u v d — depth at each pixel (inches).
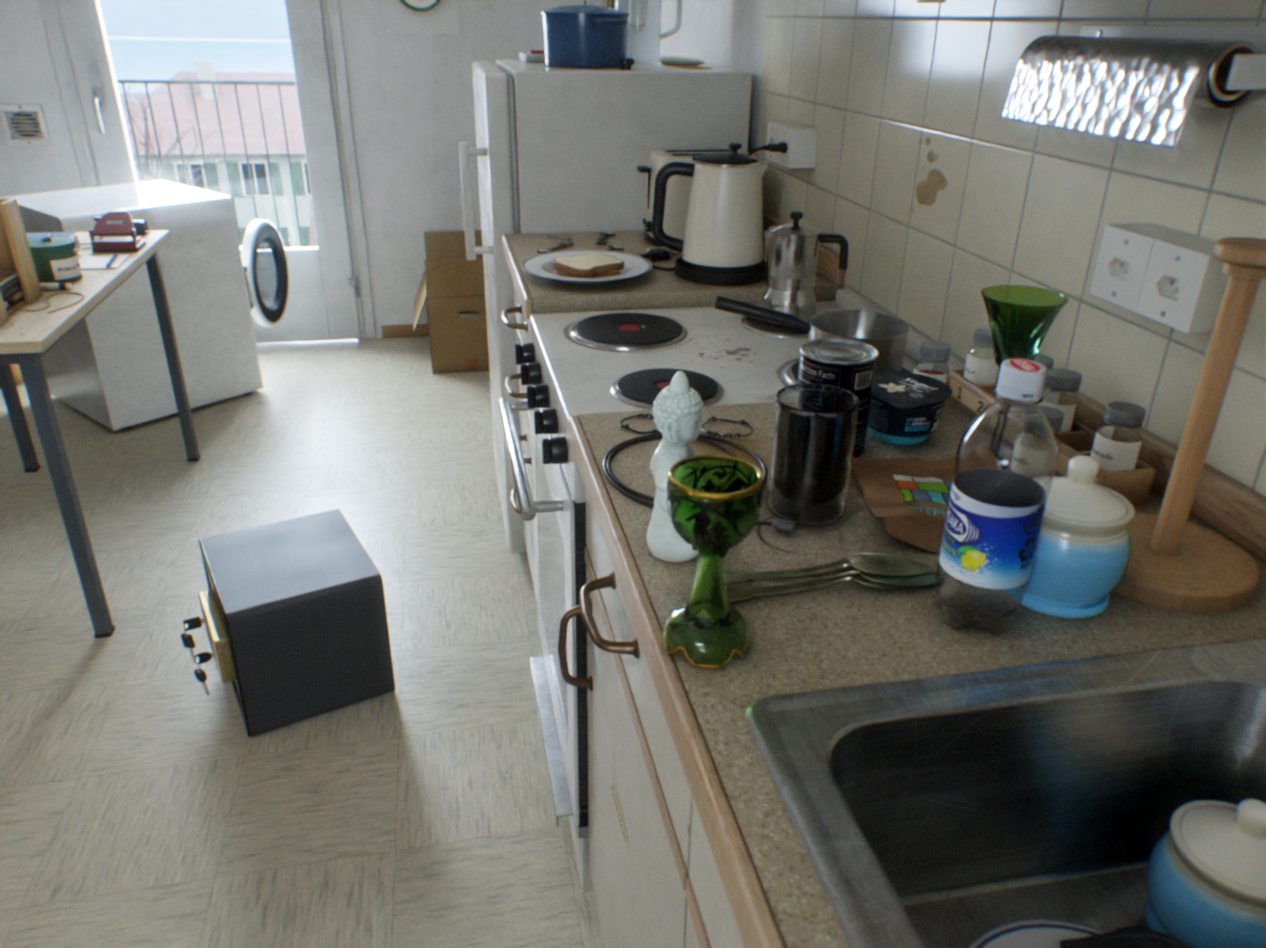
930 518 37.04
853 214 67.99
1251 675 28.61
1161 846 28.04
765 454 42.74
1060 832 29.62
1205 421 31.53
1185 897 26.67
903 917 20.71
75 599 94.63
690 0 105.05
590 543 48.22
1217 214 36.56
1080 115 38.45
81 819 69.15
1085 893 29.61
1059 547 30.33
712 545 26.96
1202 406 31.42
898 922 20.59
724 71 83.92
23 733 77.22
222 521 109.35
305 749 75.80
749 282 69.90
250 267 140.98
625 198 86.60
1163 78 34.37
